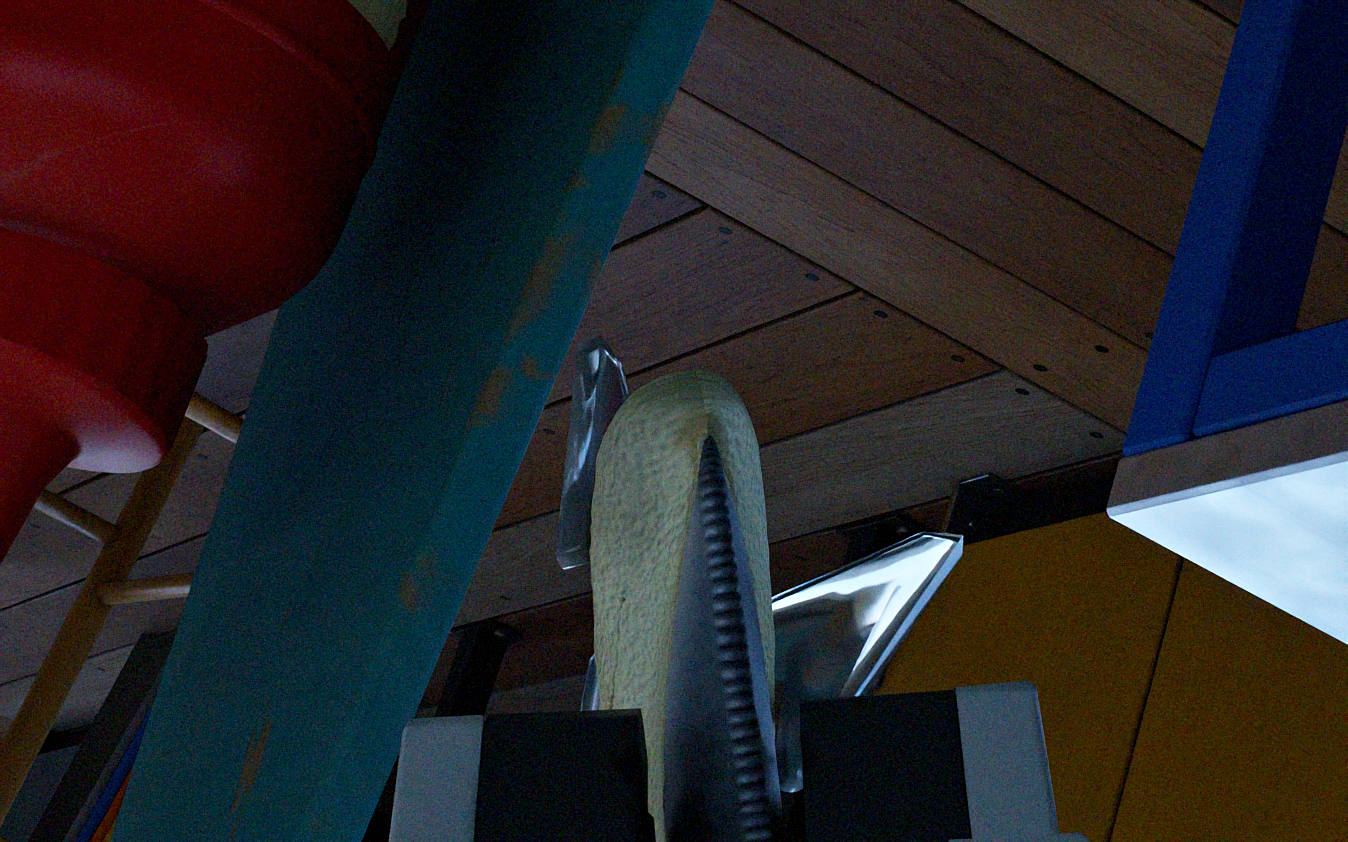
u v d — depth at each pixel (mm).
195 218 405
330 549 417
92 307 399
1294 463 718
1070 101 2129
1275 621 2302
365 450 422
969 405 2642
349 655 391
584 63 412
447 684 3604
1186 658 2373
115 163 399
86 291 399
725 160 2359
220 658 439
